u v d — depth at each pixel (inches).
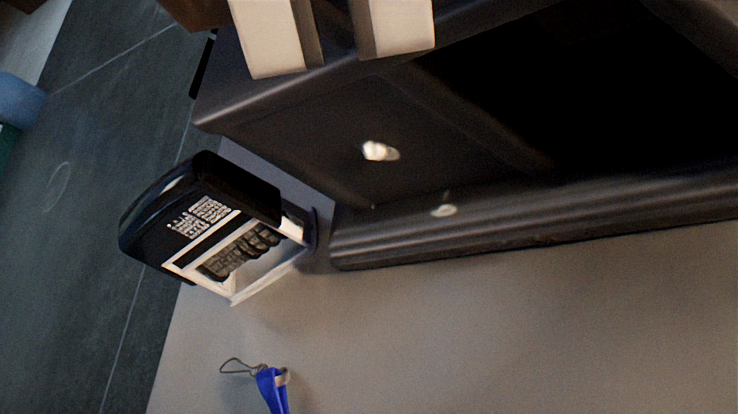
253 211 16.79
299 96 12.61
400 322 14.46
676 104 11.28
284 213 17.74
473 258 13.86
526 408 11.75
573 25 13.00
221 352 18.25
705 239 10.89
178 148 108.62
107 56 152.30
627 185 11.33
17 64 208.13
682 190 10.74
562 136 12.54
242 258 18.14
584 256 12.20
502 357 12.47
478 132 12.05
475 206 13.28
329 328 15.84
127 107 131.08
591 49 12.98
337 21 11.00
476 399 12.47
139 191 111.78
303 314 16.66
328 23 11.06
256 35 2.90
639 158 11.31
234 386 17.29
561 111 12.75
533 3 9.47
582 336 11.60
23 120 169.06
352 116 12.92
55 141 152.18
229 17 3.06
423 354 13.71
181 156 106.72
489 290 13.27
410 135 12.89
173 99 117.93
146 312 94.06
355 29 2.87
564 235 12.23
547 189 12.29
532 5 9.50
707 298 10.50
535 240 12.61
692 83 11.25
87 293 109.08
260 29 2.88
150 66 131.87
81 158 136.51
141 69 134.50
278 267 17.84
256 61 2.99
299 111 13.27
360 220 15.34
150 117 121.47
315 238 17.43
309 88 12.33
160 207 17.02
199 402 17.99
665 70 11.69
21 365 114.71
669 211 11.00
